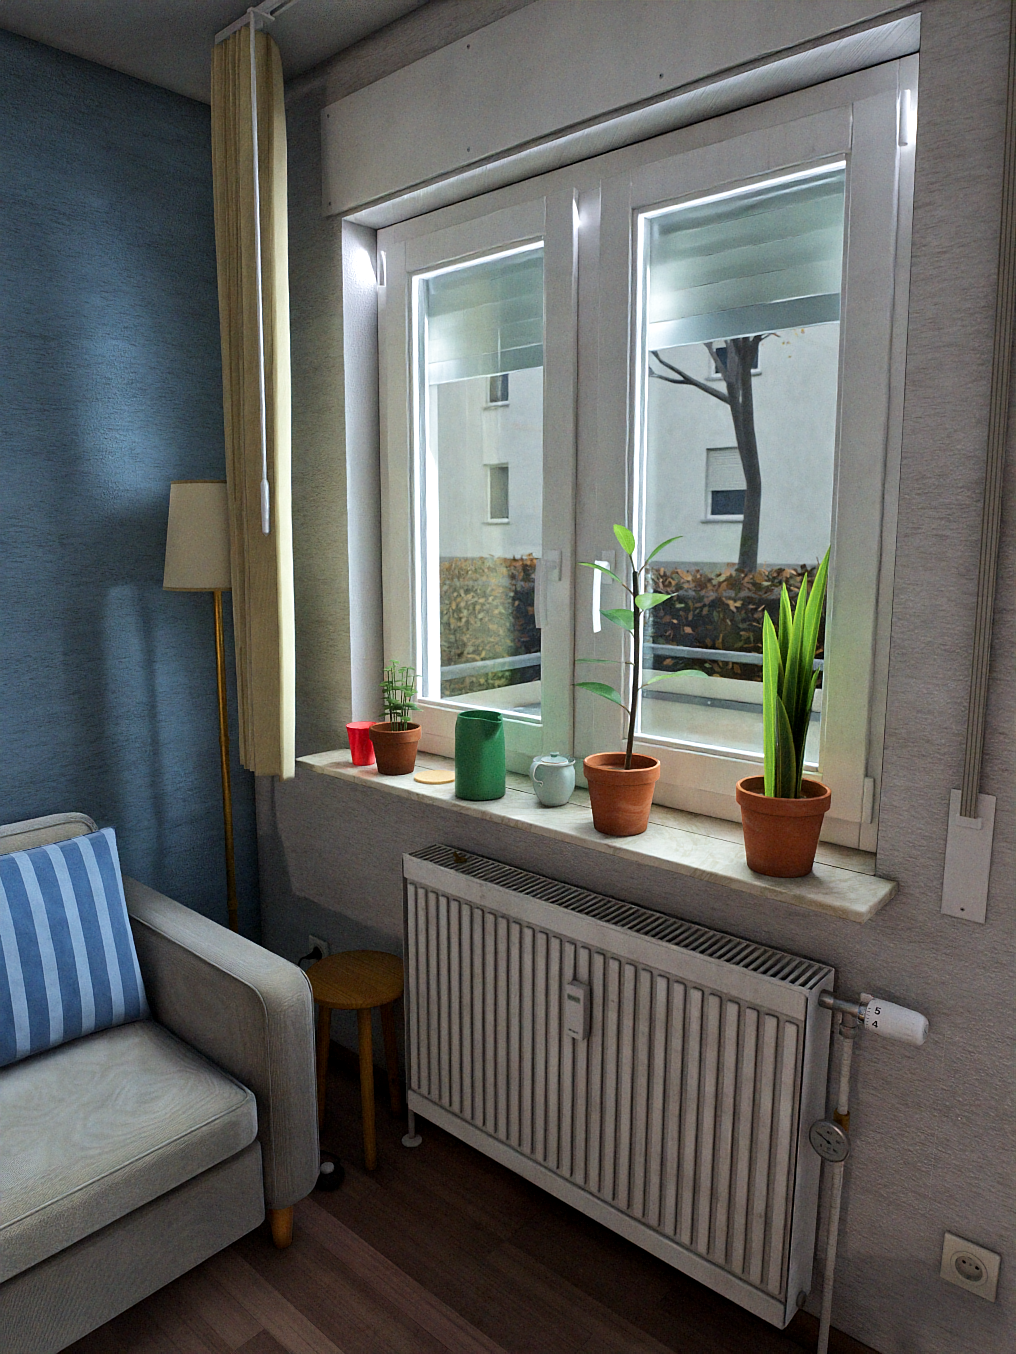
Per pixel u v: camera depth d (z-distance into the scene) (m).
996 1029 1.285
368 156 1.935
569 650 1.836
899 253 1.352
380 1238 1.792
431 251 1.966
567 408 1.771
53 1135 1.463
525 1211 1.867
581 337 1.754
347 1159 2.027
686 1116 1.505
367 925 2.251
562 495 1.803
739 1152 1.442
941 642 1.281
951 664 1.276
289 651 1.950
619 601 1.740
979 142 1.175
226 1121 1.547
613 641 1.760
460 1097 1.890
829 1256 1.399
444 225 1.959
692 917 1.612
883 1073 1.406
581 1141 1.670
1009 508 1.204
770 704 1.397
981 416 1.214
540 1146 1.743
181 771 2.351
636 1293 1.656
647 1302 1.635
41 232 1.961
